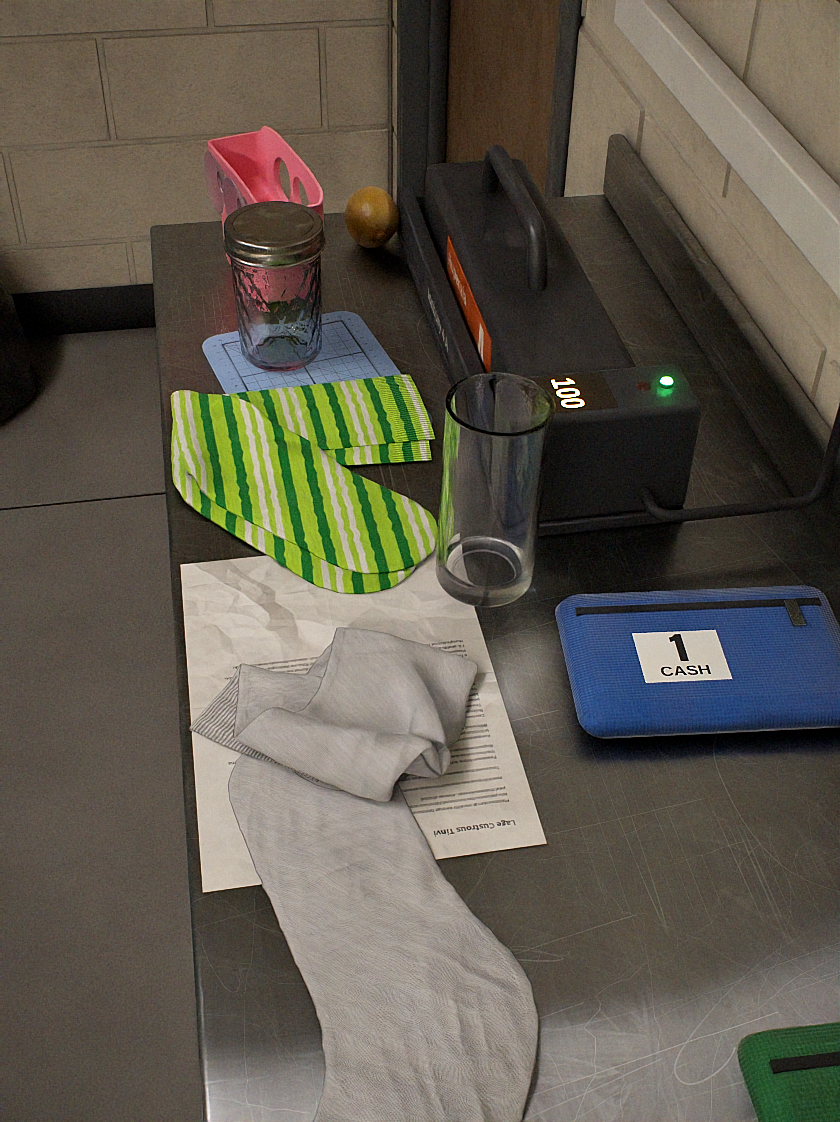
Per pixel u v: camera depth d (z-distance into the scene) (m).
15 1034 1.574
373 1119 0.577
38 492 2.347
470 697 0.770
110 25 2.362
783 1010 0.624
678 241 1.077
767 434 0.944
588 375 0.856
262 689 0.758
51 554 2.223
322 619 0.818
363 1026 0.612
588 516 0.879
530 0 1.781
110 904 1.711
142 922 1.692
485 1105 0.585
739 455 0.953
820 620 0.793
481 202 1.066
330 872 0.673
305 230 0.957
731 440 0.967
